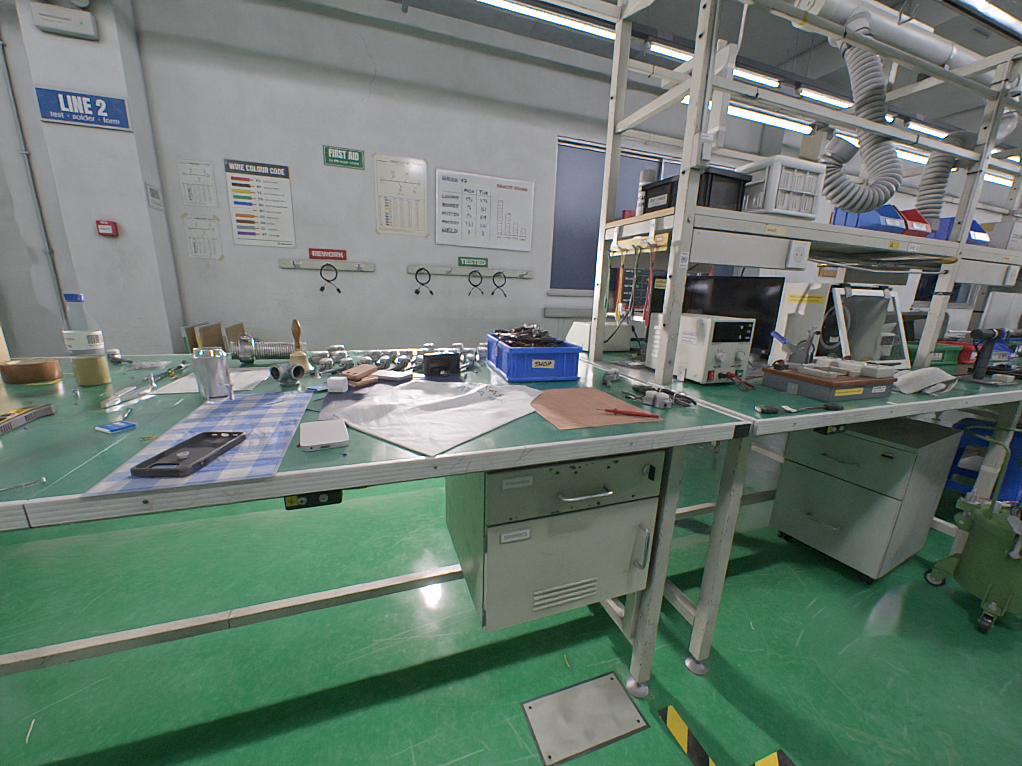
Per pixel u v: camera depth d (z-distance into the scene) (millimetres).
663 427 824
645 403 986
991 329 1358
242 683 1075
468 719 1007
